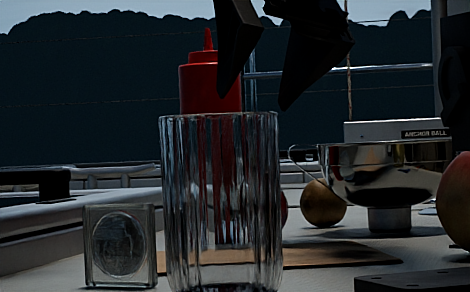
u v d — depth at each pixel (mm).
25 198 1282
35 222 901
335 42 983
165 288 713
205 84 1040
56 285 755
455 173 800
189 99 1046
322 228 1150
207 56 1049
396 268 768
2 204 1287
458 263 782
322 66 999
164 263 837
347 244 924
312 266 796
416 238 990
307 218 1155
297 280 725
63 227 985
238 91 1057
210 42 1064
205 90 1040
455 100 633
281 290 679
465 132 633
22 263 873
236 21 962
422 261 804
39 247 907
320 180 1156
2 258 839
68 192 1170
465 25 647
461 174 795
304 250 890
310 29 965
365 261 793
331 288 678
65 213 964
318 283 705
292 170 2477
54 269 859
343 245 917
